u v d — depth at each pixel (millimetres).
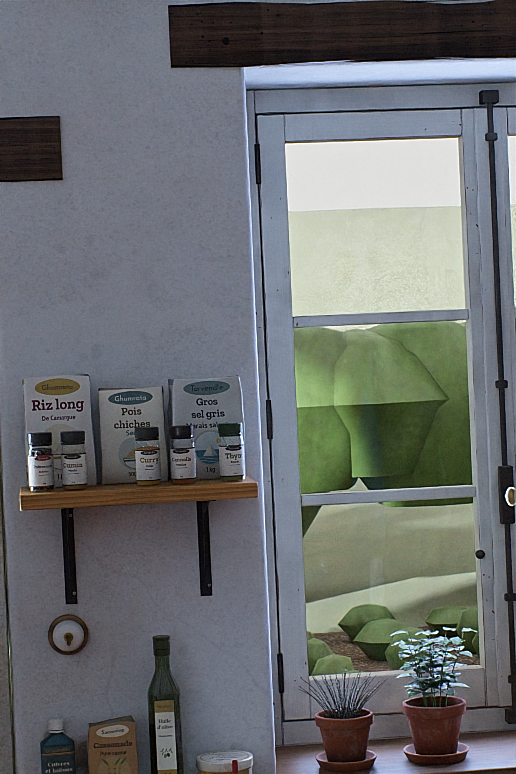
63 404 3412
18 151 3472
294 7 3530
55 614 3506
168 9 3502
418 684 3661
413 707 3644
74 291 3498
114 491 3314
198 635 3539
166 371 3521
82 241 3497
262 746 3558
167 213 3515
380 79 3773
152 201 3511
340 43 3541
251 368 3541
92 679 3517
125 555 3519
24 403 3440
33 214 3486
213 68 3519
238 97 3527
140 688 3528
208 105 3520
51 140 3479
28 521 3497
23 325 3488
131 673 3525
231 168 3527
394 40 3551
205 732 3544
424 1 3561
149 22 3503
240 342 3536
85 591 3512
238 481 3378
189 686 3539
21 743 3506
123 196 3505
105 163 3499
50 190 3488
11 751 3506
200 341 3527
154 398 3438
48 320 3493
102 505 3313
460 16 3567
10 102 3476
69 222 3494
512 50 3581
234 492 3340
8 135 3470
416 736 3663
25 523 3496
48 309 3493
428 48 3562
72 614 3510
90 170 3496
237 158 3528
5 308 3483
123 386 3512
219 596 3542
